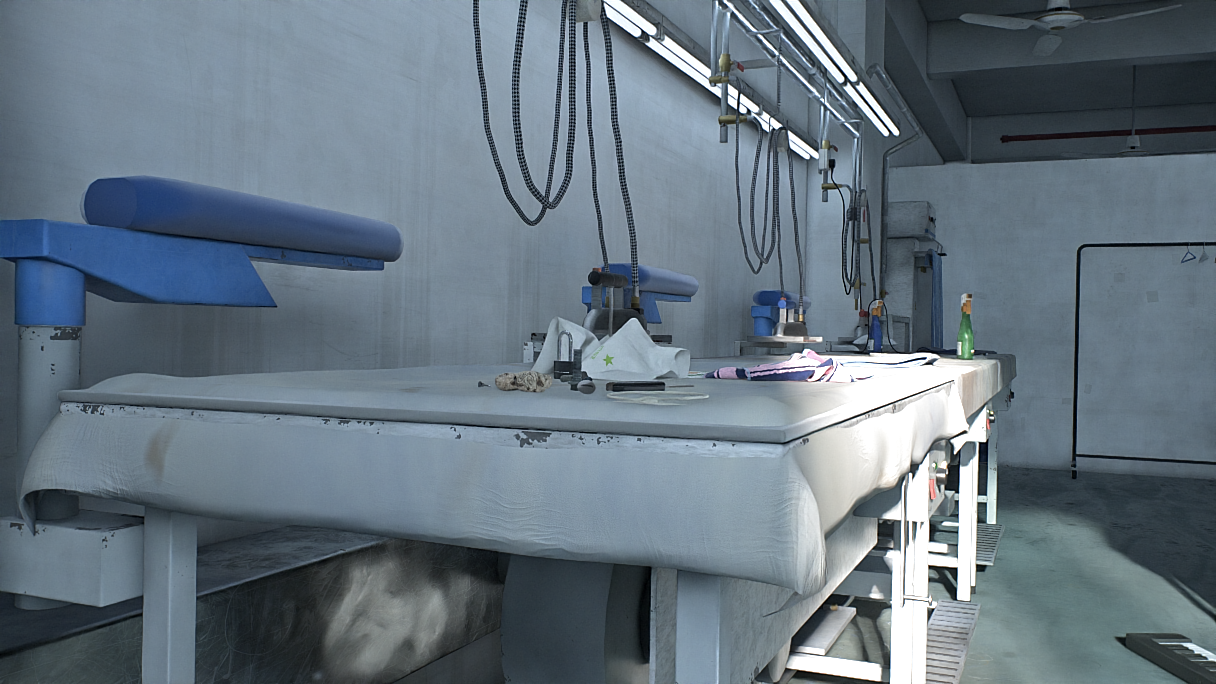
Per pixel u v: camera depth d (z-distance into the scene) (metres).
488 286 2.607
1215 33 7.853
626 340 1.722
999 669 2.958
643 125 3.545
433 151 2.367
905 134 9.403
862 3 5.710
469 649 2.557
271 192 1.885
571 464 0.894
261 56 1.855
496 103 2.625
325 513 0.991
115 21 1.568
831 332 5.775
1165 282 7.270
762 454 0.836
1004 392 4.753
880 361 2.473
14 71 1.419
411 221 2.292
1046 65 8.339
